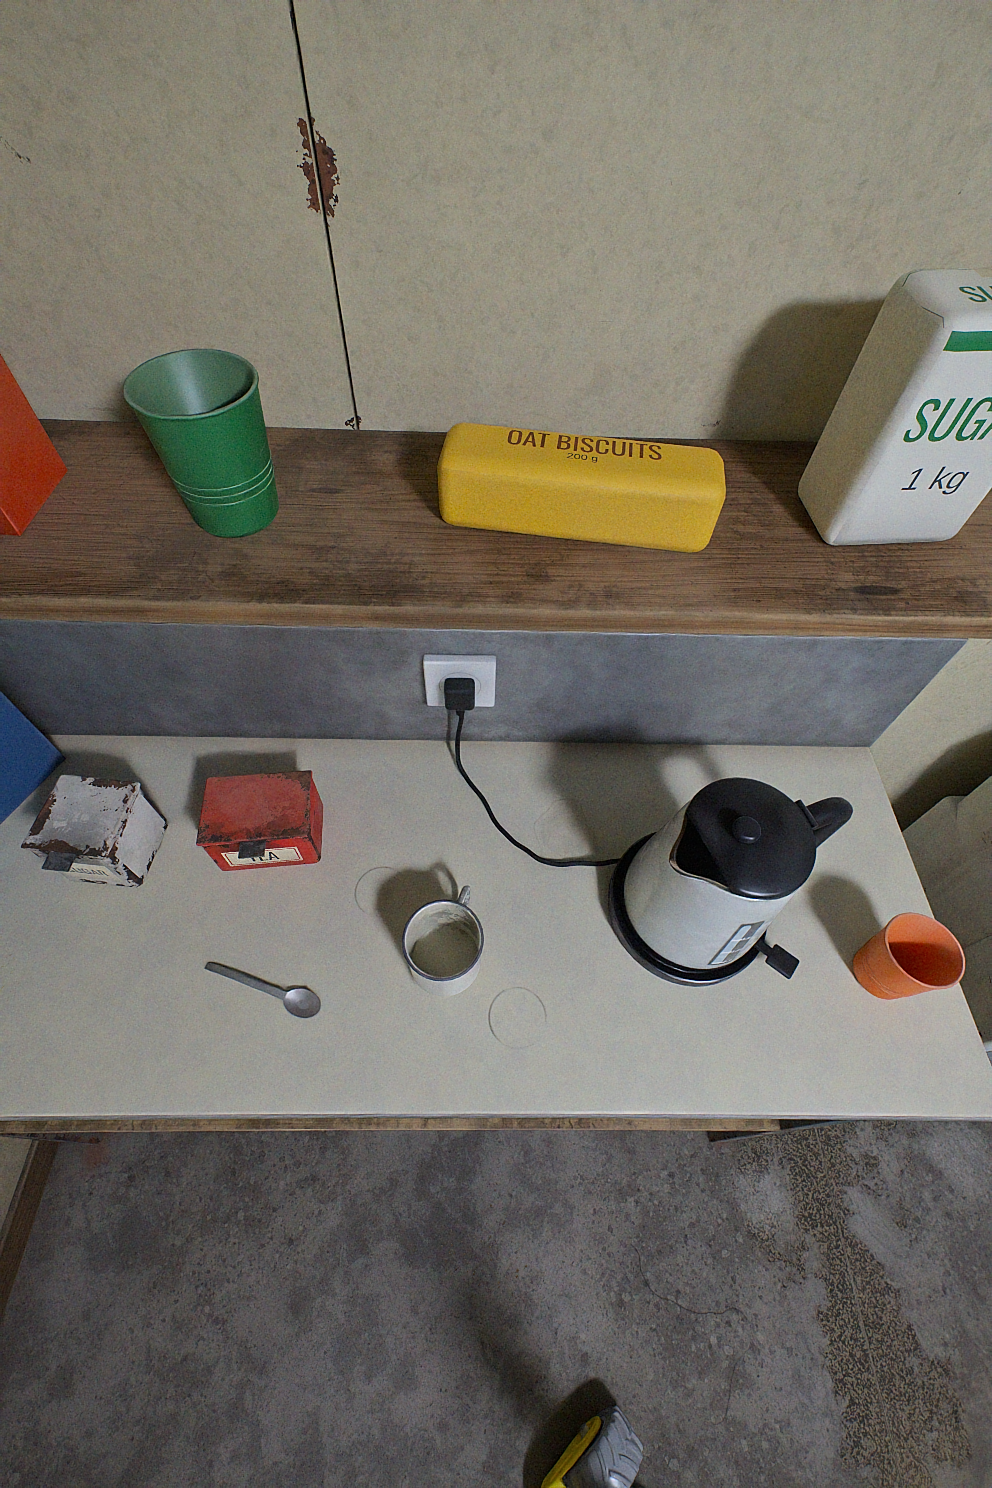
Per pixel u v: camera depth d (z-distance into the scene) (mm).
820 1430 1174
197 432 384
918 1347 1239
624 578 446
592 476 421
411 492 491
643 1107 668
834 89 383
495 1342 1222
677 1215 1335
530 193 421
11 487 439
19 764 812
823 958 757
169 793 850
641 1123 1079
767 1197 1357
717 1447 1158
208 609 426
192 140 400
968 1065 700
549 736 899
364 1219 1316
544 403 532
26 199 424
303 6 356
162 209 428
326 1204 1328
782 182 417
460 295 468
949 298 356
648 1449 1154
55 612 428
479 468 426
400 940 754
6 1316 1225
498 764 889
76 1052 681
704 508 423
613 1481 1044
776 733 894
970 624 439
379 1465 1133
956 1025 722
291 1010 705
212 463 403
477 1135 1400
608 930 767
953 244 445
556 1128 1071
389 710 849
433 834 829
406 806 850
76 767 867
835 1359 1225
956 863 942
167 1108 655
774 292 467
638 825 845
